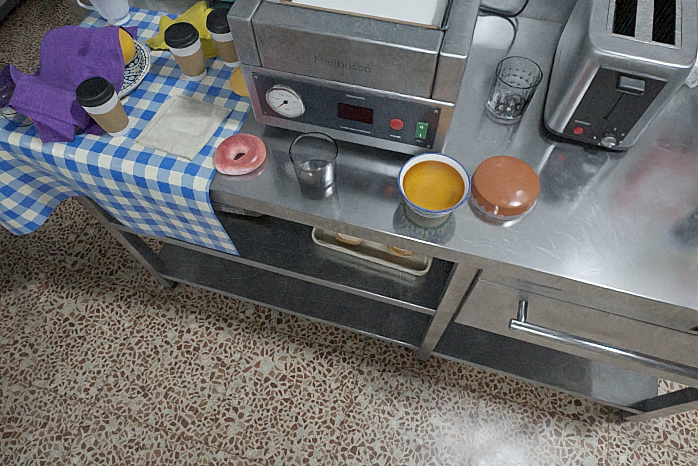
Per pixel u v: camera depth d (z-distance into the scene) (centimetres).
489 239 76.1
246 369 151.7
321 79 72.5
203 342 156.3
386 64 66.2
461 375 149.7
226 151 83.0
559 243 75.5
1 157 92.7
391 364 151.8
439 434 141.2
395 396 146.8
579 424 142.0
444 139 76.4
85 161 85.8
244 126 89.0
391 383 148.8
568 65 78.1
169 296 164.7
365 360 152.5
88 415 145.4
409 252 112.7
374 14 74.1
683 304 70.1
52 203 108.9
